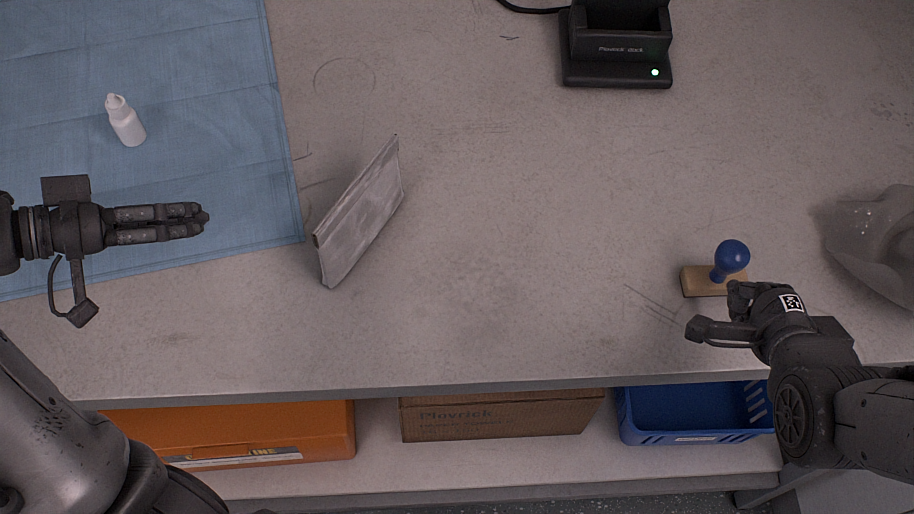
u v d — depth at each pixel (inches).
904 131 29.42
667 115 29.63
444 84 30.21
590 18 30.16
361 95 29.91
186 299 25.79
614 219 27.43
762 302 20.76
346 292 25.98
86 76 30.18
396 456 49.25
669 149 28.88
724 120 29.55
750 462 49.29
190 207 22.18
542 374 24.70
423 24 31.68
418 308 25.73
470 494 48.89
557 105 29.79
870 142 29.15
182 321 25.42
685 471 48.99
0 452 12.66
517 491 49.00
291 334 25.25
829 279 26.40
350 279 26.20
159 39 31.11
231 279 26.15
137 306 25.65
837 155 28.85
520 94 30.02
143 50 30.83
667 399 51.08
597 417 50.58
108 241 20.79
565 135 29.12
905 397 14.41
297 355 24.91
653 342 25.25
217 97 29.74
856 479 45.45
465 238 27.00
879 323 25.65
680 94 30.12
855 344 25.29
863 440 15.36
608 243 26.97
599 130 29.25
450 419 45.25
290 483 48.38
